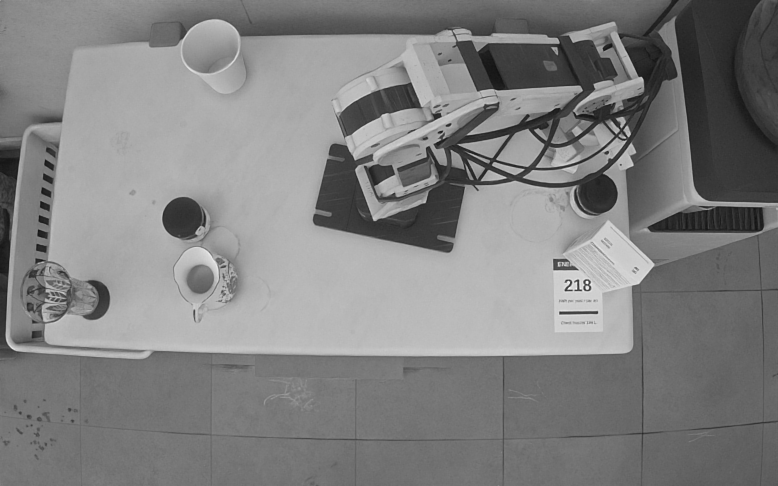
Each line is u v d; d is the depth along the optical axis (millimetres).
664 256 1586
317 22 1188
